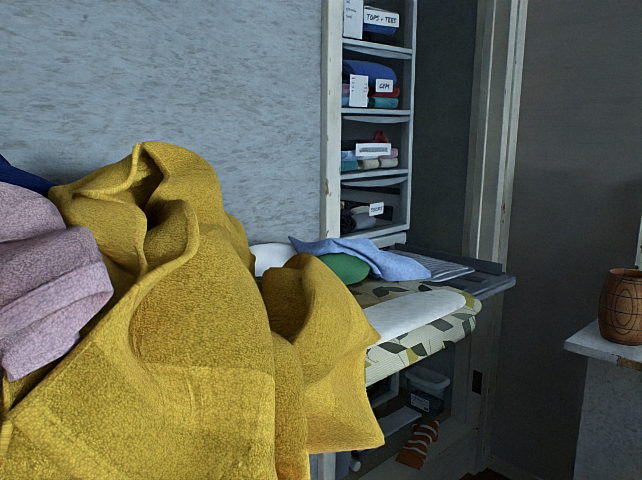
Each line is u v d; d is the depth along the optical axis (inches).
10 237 13.34
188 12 30.75
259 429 12.81
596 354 38.28
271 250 29.98
